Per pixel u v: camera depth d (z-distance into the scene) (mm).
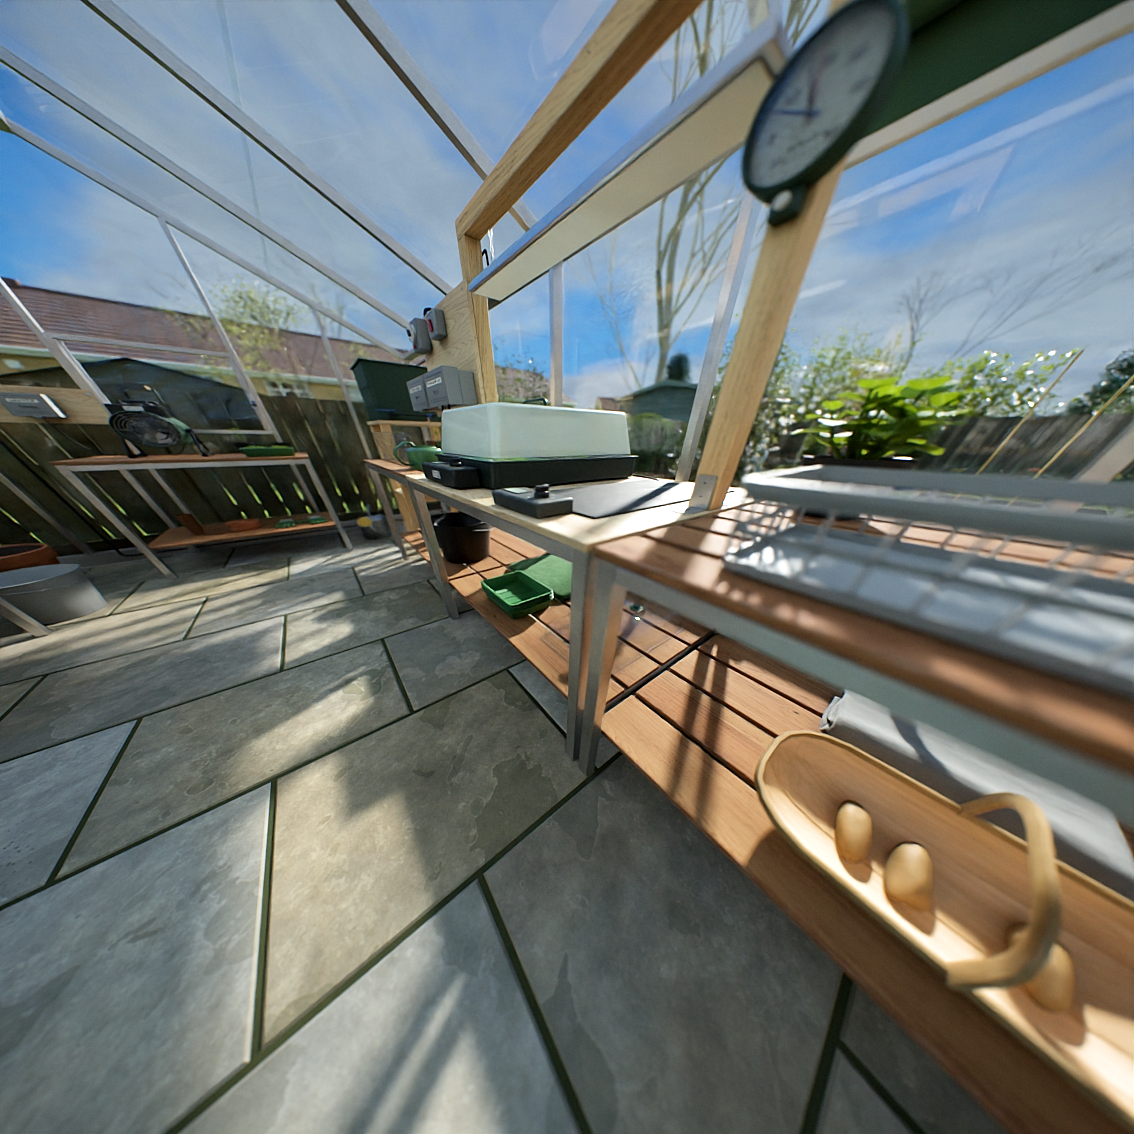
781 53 281
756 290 358
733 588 246
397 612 1348
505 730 812
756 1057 386
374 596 1480
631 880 539
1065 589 242
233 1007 416
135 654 1077
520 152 523
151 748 756
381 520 2263
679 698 678
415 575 1707
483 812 634
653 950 466
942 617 202
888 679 177
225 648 1112
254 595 1479
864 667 186
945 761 498
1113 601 225
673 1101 360
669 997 427
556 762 733
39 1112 351
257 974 443
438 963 452
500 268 643
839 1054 389
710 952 464
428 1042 393
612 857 568
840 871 389
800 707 658
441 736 794
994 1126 348
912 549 317
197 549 1995
